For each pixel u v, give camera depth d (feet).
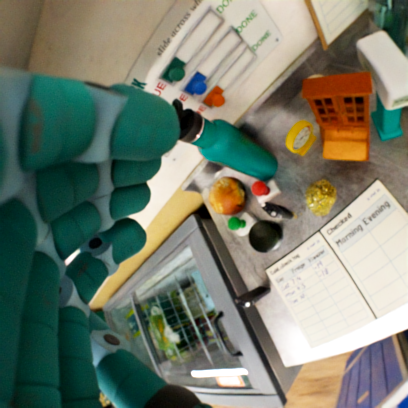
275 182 1.269
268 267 1.345
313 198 1.042
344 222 0.986
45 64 0.542
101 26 0.532
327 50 0.916
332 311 0.974
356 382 1.643
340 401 1.661
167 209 2.017
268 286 1.339
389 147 0.809
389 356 1.318
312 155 1.165
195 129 0.782
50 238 0.164
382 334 0.750
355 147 0.778
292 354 1.129
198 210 2.319
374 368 1.461
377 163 0.867
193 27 0.650
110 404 8.891
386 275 0.780
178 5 0.551
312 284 1.091
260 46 0.841
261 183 1.190
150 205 1.828
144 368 0.199
